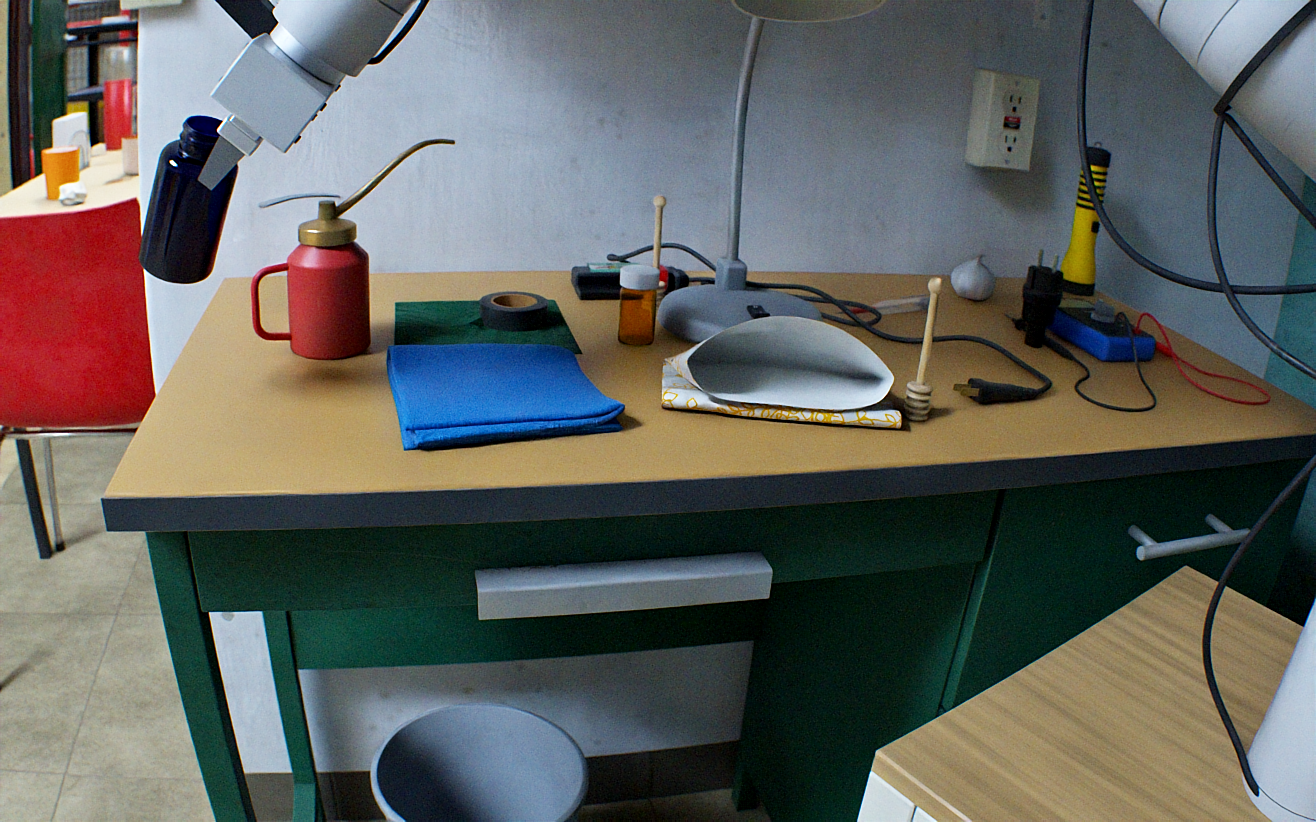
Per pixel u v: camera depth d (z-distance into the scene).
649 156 1.073
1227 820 0.447
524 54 0.998
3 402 1.326
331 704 1.229
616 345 0.871
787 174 1.119
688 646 1.270
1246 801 0.460
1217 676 0.573
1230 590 0.676
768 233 1.141
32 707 1.390
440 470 0.625
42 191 1.730
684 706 1.371
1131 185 1.243
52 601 1.677
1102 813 0.460
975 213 1.197
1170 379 0.908
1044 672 0.581
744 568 0.686
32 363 1.304
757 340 0.793
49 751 1.305
